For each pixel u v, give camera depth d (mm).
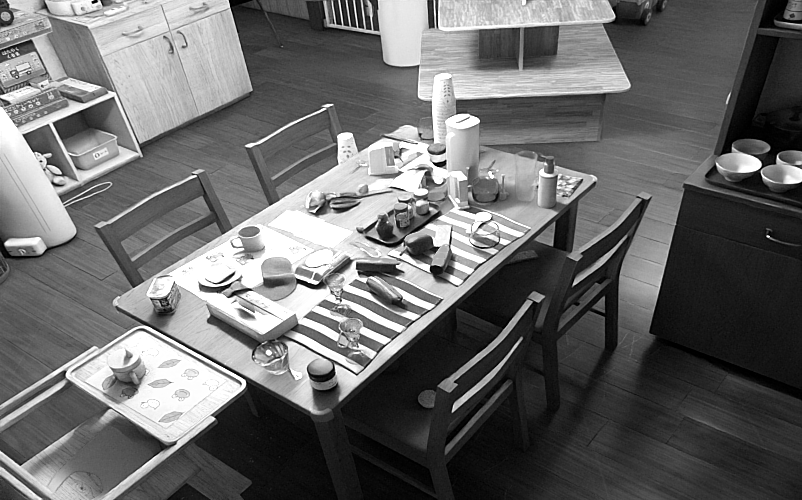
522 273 2524
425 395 2073
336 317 2044
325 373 1781
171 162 4114
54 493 1540
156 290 2076
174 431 1759
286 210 2489
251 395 2516
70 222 3534
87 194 3898
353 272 2200
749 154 2225
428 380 2165
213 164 4066
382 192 2531
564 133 3970
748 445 2400
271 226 2420
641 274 3098
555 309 2193
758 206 2128
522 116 3900
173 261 3381
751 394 2562
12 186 3238
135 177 4007
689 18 5270
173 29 4068
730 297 2409
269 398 2683
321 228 2389
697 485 2296
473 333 2882
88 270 3368
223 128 4401
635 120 4151
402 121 4325
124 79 3961
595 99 3812
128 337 2030
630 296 2994
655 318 2670
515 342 1884
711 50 4819
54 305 3186
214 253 2319
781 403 2525
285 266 2233
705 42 4925
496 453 2432
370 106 4508
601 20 3463
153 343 2003
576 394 2607
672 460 2371
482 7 3699
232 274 2218
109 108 4005
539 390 2632
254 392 2523
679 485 2299
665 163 3773
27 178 3250
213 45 4307
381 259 2168
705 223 2277
